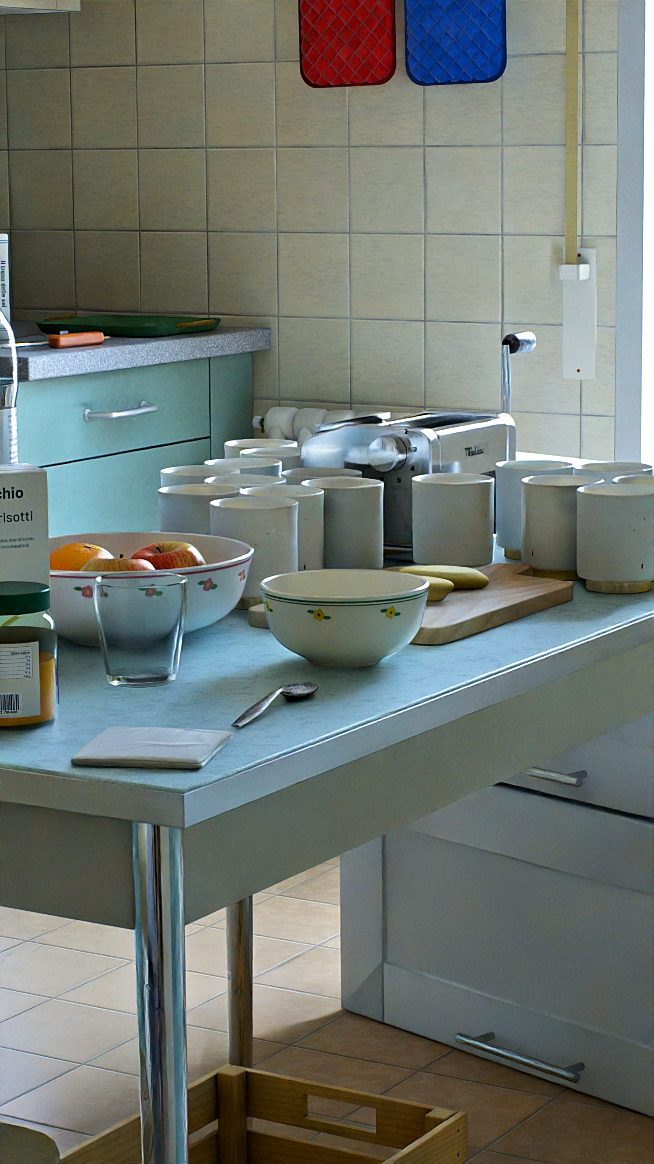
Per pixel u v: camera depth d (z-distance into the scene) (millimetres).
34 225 4929
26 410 4144
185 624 2198
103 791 1766
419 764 2155
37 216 4922
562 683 2379
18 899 1912
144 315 4829
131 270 4829
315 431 2726
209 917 4120
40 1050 3517
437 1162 2662
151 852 1827
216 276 4734
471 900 3455
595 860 3269
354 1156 2782
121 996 3739
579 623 2321
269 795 1956
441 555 2551
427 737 2164
